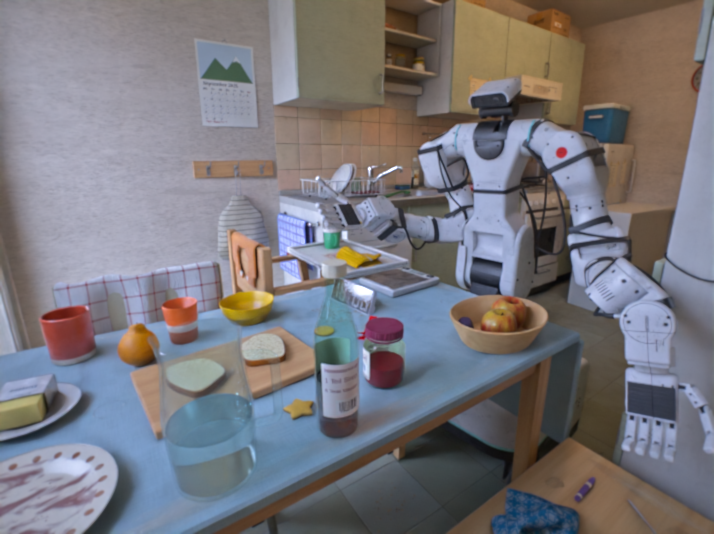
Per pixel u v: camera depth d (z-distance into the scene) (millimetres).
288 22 1848
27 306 1705
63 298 879
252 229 2133
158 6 1745
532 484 792
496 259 1219
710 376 755
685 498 821
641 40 3321
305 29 1827
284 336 798
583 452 878
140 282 955
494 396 1105
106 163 1764
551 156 981
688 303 769
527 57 2813
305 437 531
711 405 760
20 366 703
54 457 468
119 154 1786
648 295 666
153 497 433
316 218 1912
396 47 2527
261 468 477
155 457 492
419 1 2332
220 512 415
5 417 512
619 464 938
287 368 677
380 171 2675
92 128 1704
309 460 490
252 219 2135
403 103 2669
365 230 1939
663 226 2877
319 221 1889
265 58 2072
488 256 1238
